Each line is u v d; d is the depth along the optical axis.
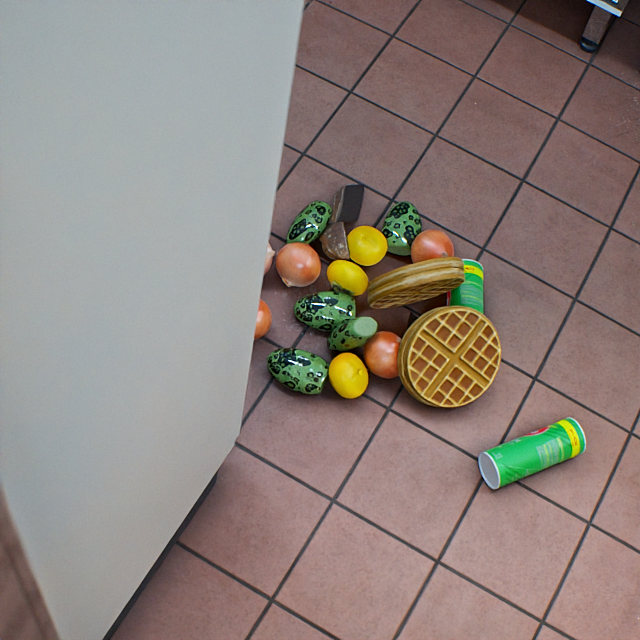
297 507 1.780
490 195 2.103
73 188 0.699
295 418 1.856
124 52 0.660
